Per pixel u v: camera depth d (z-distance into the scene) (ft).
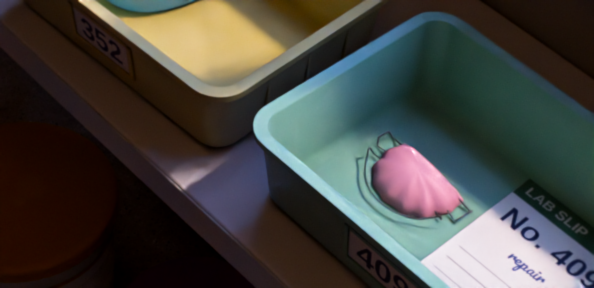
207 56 2.238
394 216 2.012
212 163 2.078
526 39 2.360
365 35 2.215
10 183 3.225
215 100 1.952
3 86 4.099
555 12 2.303
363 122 2.131
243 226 1.990
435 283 1.726
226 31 2.288
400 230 1.993
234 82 2.197
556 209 2.044
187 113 2.055
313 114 2.009
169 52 2.238
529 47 2.344
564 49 2.332
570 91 2.269
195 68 2.214
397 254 1.757
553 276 1.946
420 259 1.955
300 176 1.846
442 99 2.196
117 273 3.609
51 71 2.203
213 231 2.013
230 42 2.269
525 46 2.345
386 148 2.115
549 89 2.017
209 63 2.226
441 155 2.114
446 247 1.971
